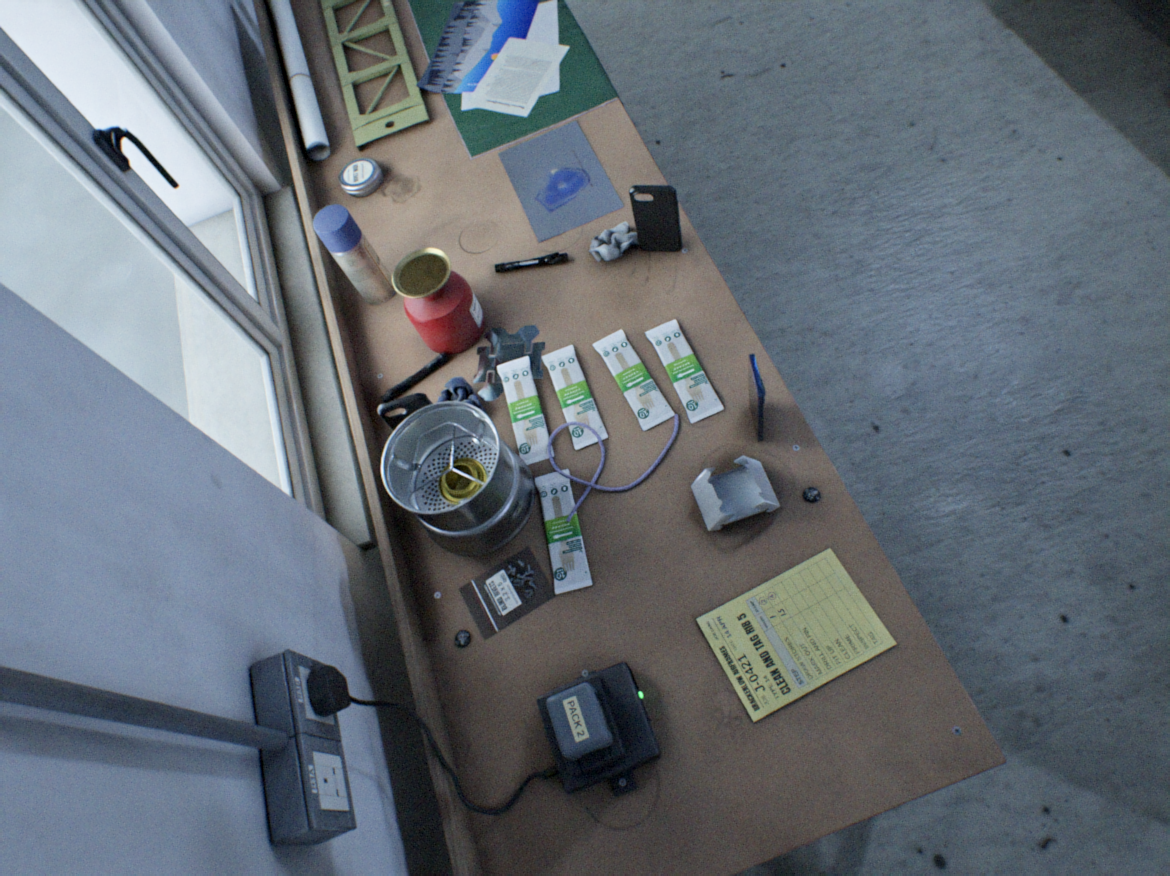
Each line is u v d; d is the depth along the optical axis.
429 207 1.542
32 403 0.675
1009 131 2.462
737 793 0.976
